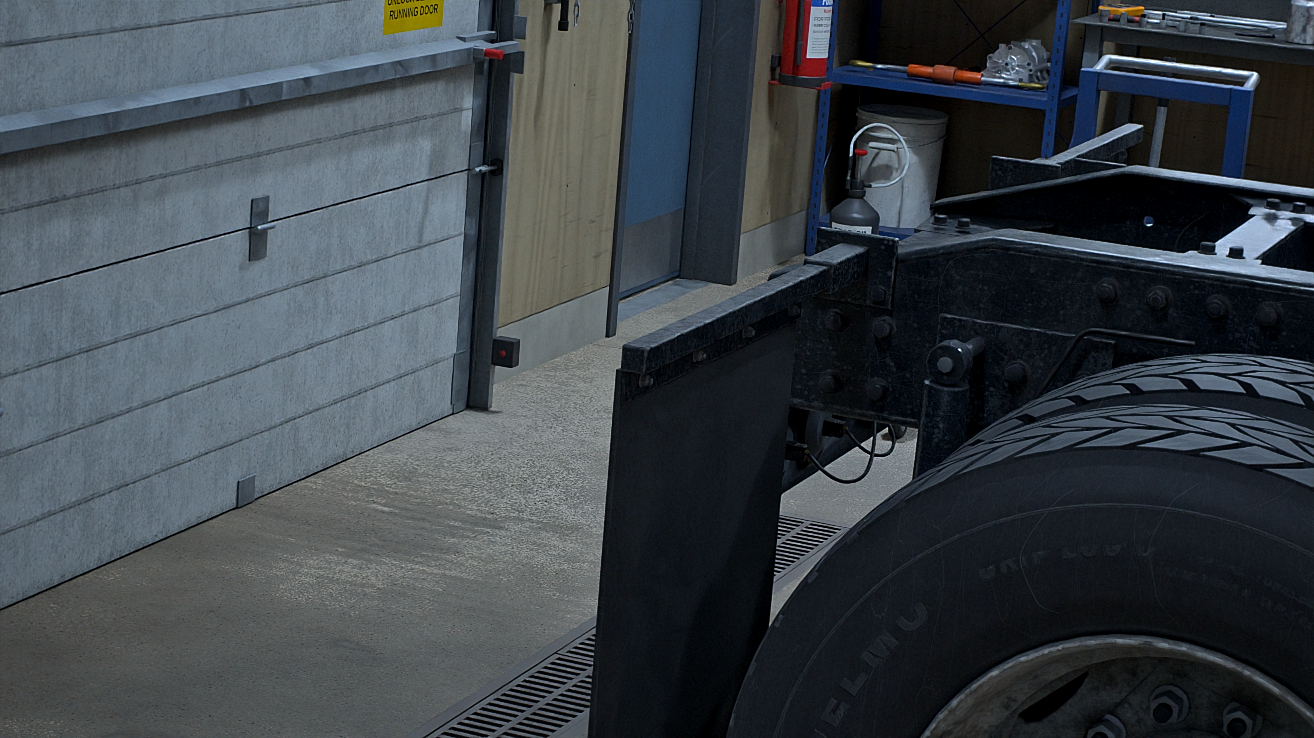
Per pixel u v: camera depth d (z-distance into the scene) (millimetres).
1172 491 3157
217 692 5192
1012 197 4872
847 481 4281
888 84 9534
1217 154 9637
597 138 7999
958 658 3288
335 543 6130
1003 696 3393
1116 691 3514
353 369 6731
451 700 5247
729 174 9079
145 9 5670
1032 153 9879
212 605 5666
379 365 6852
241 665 5342
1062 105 9400
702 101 9055
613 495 3415
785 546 6374
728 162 9073
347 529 6237
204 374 6102
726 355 3700
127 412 5842
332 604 5730
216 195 6032
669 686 3698
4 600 5538
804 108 9565
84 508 5750
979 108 9923
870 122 9676
